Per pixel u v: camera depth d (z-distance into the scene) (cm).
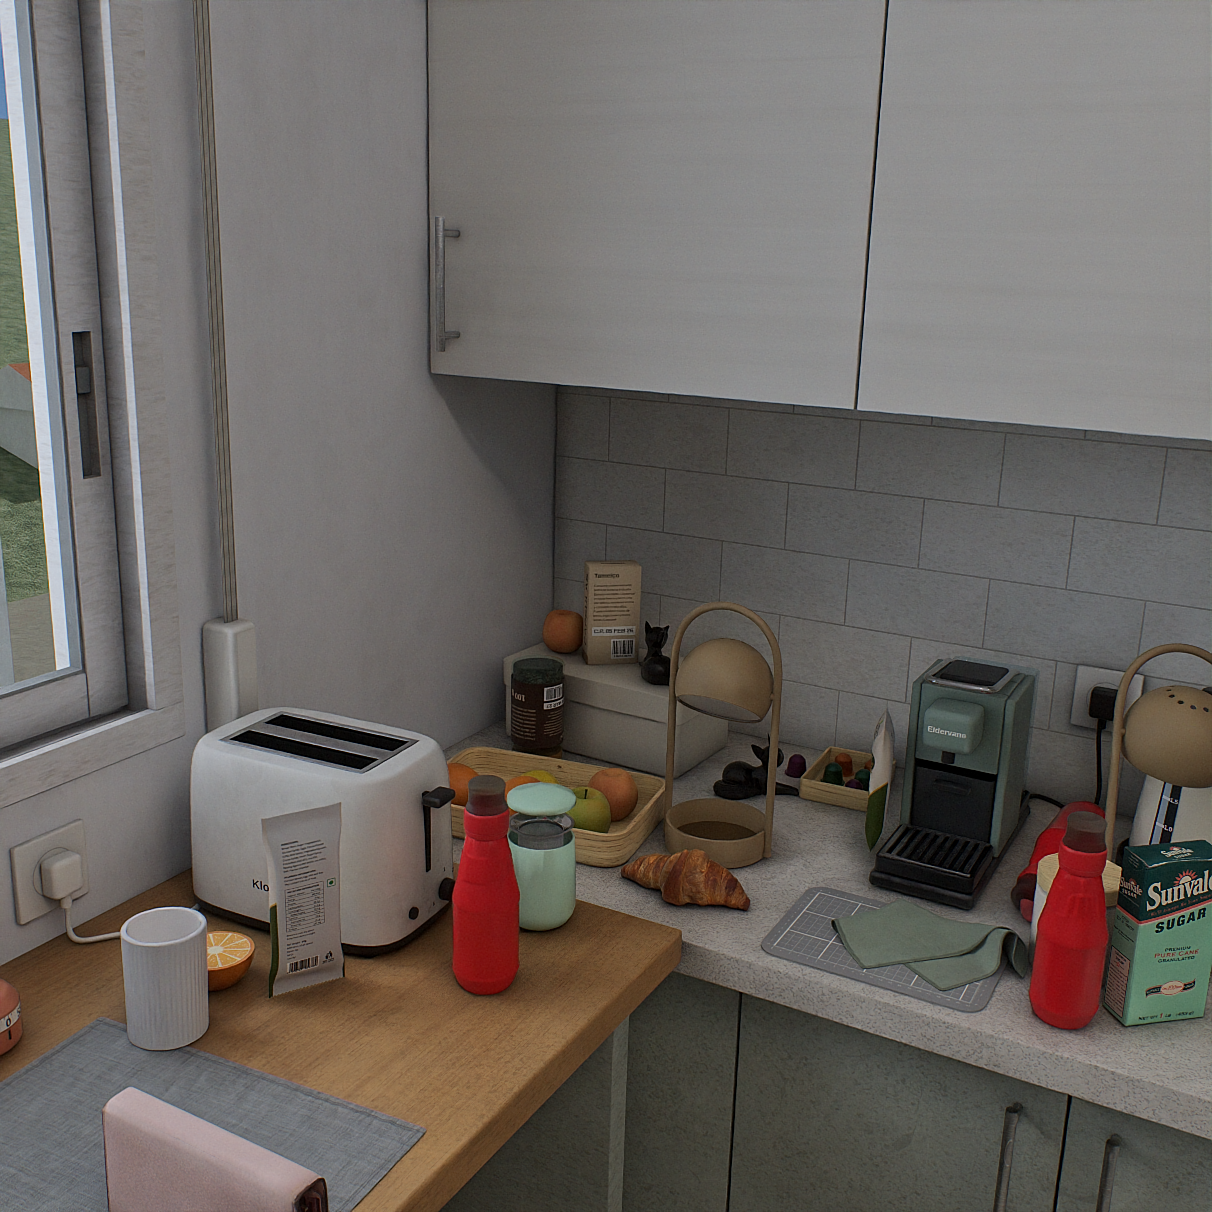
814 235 145.7
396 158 163.4
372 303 163.6
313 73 148.6
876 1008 131.3
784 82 143.7
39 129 124.9
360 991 126.2
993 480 175.0
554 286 163.2
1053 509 172.0
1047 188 133.0
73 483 134.1
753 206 148.5
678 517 199.4
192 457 141.4
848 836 167.5
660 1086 152.0
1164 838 152.1
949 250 139.0
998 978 135.1
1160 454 164.2
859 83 139.8
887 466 181.7
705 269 152.9
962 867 154.4
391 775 129.6
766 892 152.3
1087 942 123.5
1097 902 123.6
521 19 157.5
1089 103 129.4
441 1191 103.0
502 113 161.5
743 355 152.9
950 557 180.1
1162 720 139.1
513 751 180.4
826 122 142.4
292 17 144.4
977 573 178.8
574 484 207.1
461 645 193.0
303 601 160.7
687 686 154.4
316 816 122.2
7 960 130.1
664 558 202.1
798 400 150.8
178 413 138.7
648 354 158.9
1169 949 125.8
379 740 139.9
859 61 139.3
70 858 131.1
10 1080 111.3
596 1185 148.4
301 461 156.6
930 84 136.3
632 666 193.4
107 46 124.3
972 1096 132.7
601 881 153.8
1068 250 133.3
